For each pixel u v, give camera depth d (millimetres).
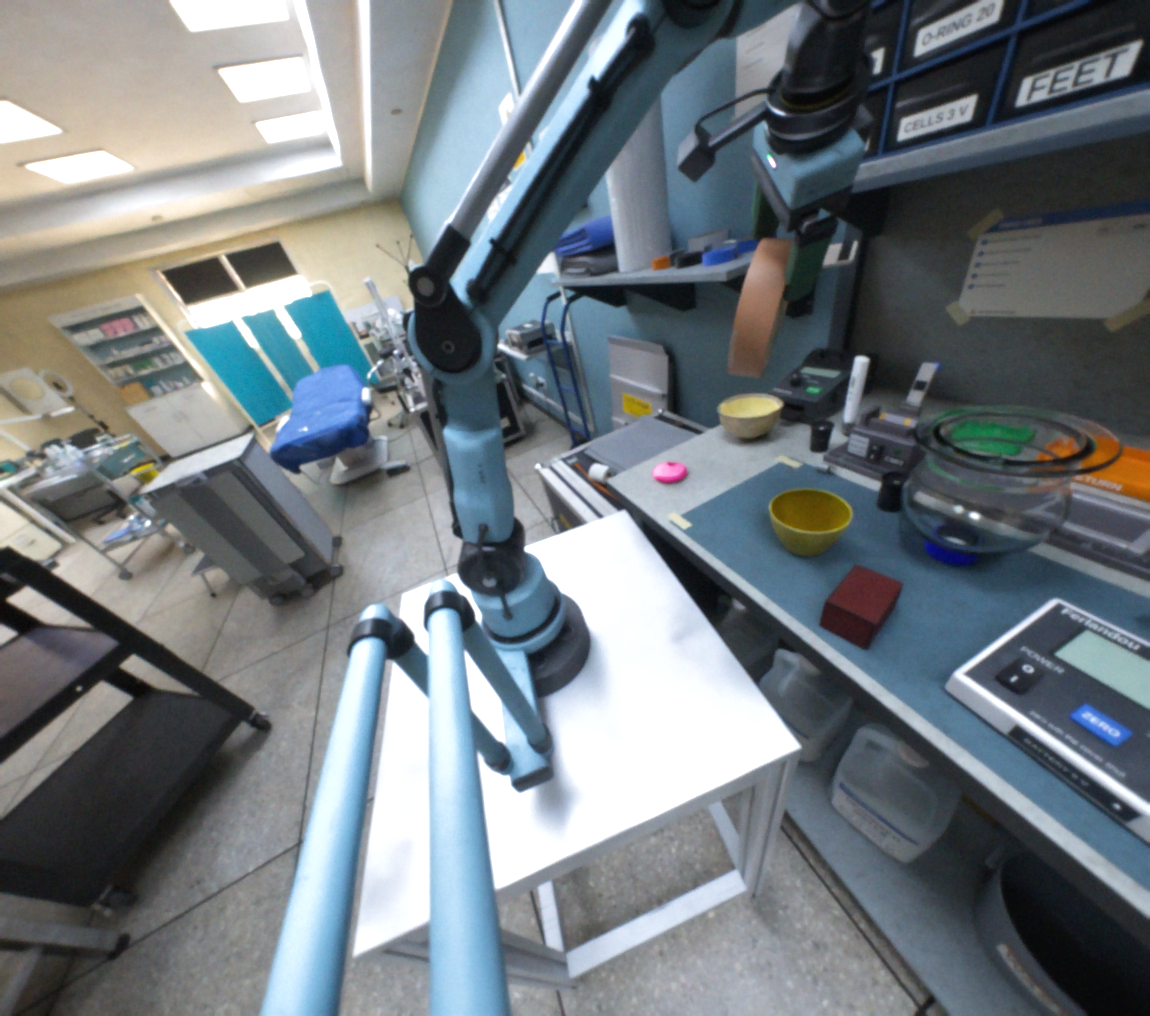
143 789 1289
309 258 5778
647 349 1661
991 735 348
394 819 443
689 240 1062
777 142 298
